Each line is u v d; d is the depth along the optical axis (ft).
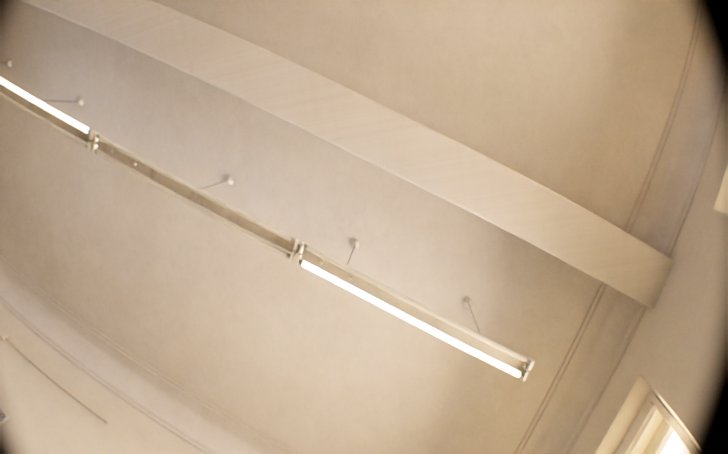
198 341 9.943
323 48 8.059
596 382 7.880
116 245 9.838
